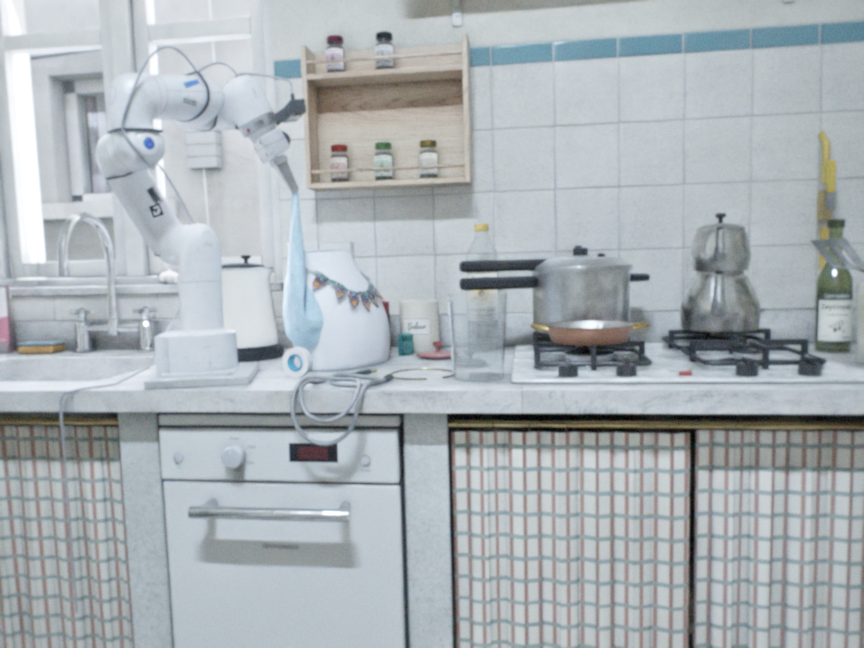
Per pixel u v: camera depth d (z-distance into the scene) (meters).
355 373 1.344
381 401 1.206
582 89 1.698
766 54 1.635
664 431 1.758
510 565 1.254
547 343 1.408
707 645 1.249
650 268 1.718
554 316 1.525
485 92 1.729
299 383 1.228
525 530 1.237
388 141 1.768
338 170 1.713
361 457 1.248
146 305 1.906
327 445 1.203
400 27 1.745
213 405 1.249
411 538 1.266
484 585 1.255
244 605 1.312
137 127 1.224
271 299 1.653
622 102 1.688
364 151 1.778
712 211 1.686
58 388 1.308
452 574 1.282
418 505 1.258
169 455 1.298
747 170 1.666
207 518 1.241
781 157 1.653
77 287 1.913
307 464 1.263
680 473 1.195
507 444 1.234
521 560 1.244
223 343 1.330
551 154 1.723
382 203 1.791
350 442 1.248
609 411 1.156
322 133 1.788
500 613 1.271
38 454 1.385
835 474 1.184
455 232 1.774
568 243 1.739
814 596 1.210
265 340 1.623
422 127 1.753
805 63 1.625
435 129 1.749
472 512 1.253
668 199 1.696
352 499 1.262
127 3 1.904
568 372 1.231
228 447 1.261
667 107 1.676
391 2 1.742
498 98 1.726
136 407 1.269
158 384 1.273
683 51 1.660
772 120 1.647
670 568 1.209
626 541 1.220
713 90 1.658
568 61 1.697
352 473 1.253
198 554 1.314
